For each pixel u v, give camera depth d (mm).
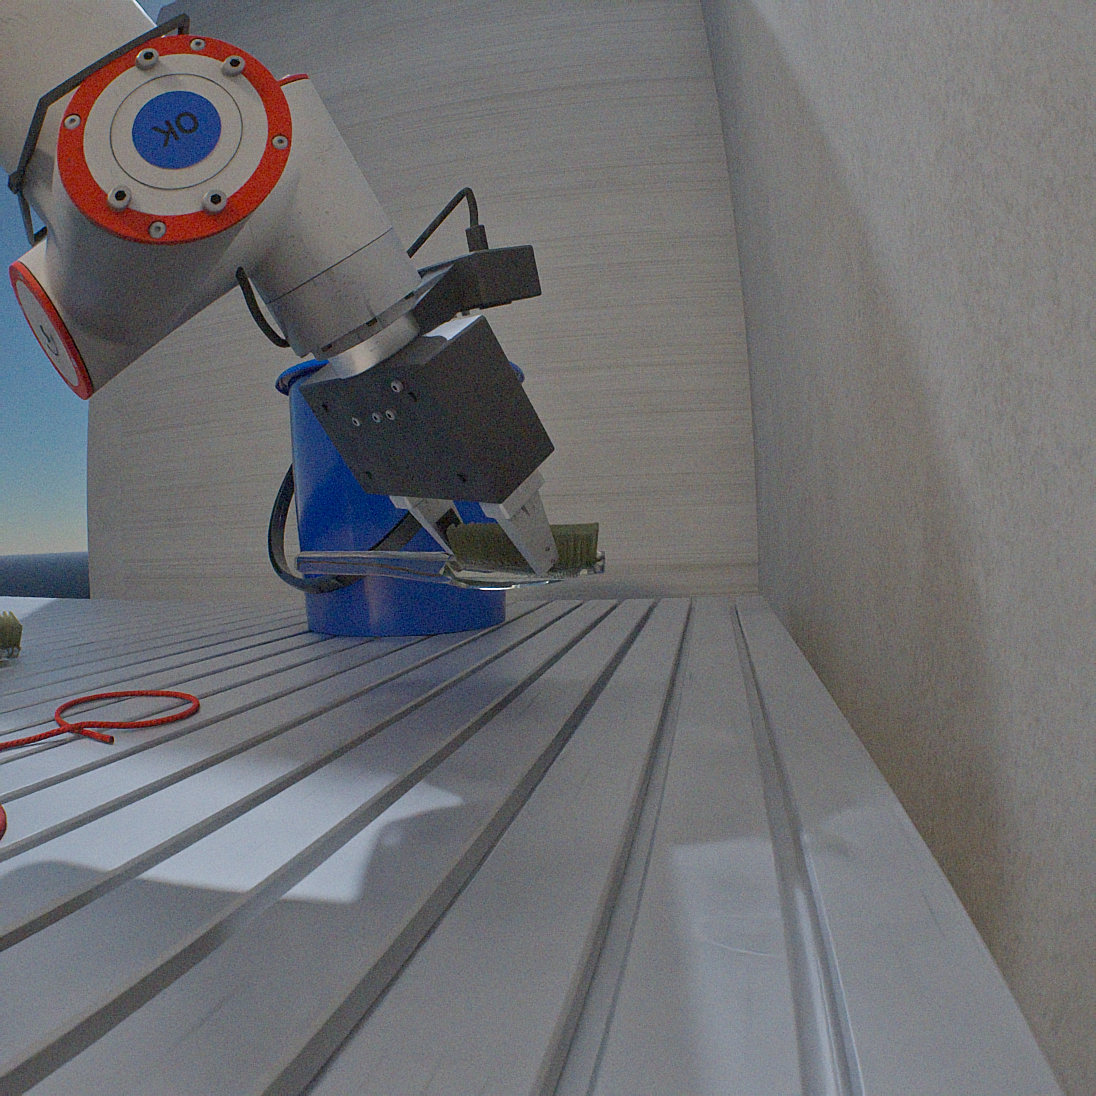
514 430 386
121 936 145
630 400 1549
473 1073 111
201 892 178
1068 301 174
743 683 448
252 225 306
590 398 1564
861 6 305
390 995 137
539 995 139
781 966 142
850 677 555
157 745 332
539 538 434
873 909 161
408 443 399
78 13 155
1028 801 210
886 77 302
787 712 370
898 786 393
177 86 177
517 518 417
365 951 156
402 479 433
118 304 228
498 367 374
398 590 707
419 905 184
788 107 609
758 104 817
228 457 1729
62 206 172
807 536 792
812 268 626
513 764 310
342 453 460
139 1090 89
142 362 1780
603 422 1561
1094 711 169
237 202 195
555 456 1581
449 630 727
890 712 424
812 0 409
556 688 462
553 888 192
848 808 232
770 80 683
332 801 262
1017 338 217
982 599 271
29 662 525
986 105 197
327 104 1664
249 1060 107
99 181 166
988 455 259
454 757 321
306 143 312
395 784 287
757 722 400
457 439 366
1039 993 168
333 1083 104
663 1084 106
